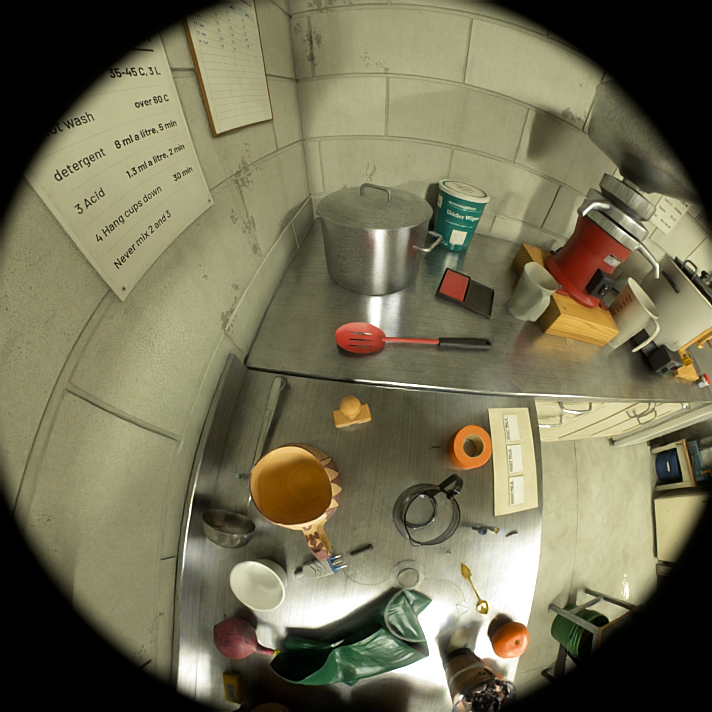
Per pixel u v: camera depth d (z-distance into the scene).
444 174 0.539
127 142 0.089
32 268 0.053
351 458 0.352
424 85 0.307
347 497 0.320
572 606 0.465
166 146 0.137
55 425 0.082
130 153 0.100
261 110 0.262
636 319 0.321
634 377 0.378
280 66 0.234
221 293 0.343
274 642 0.171
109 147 0.075
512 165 0.443
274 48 0.183
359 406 0.327
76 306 0.104
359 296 0.517
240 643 0.134
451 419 0.380
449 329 0.467
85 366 0.120
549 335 0.458
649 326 0.367
